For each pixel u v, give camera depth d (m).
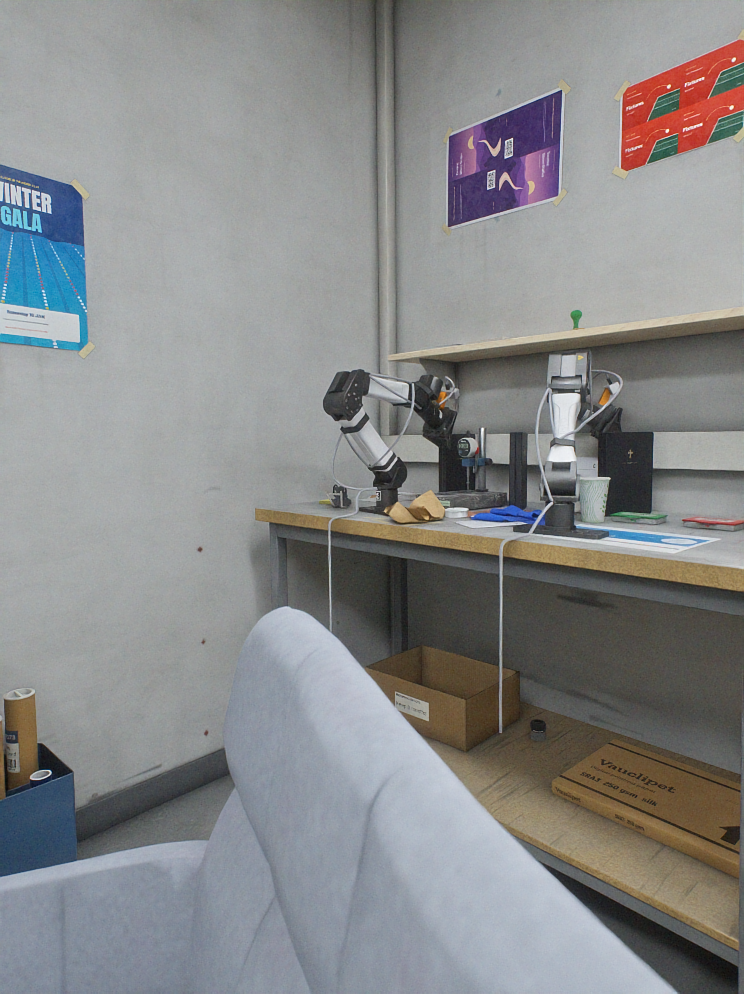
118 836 1.837
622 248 1.896
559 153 2.010
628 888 1.297
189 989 0.835
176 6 1.893
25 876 0.803
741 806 1.138
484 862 0.356
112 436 1.822
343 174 2.364
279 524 2.021
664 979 1.352
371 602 2.593
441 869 0.366
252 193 2.099
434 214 2.364
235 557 2.129
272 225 2.160
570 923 0.309
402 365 2.527
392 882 0.389
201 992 0.721
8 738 1.556
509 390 2.196
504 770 1.724
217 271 2.025
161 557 1.946
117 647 1.868
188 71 1.927
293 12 2.175
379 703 0.534
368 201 2.458
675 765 1.688
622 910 1.536
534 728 1.886
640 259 1.863
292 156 2.202
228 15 2.009
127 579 1.876
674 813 1.481
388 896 0.389
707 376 1.761
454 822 0.390
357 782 0.465
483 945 0.317
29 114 1.640
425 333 2.434
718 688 1.803
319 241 2.303
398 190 2.476
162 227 1.893
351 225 2.405
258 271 2.131
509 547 1.391
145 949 0.829
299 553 2.318
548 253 2.060
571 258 2.007
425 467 2.483
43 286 1.676
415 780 0.435
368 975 0.392
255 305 2.129
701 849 1.364
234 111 2.039
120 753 1.894
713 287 1.736
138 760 1.935
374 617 2.610
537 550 1.343
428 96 2.345
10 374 1.636
